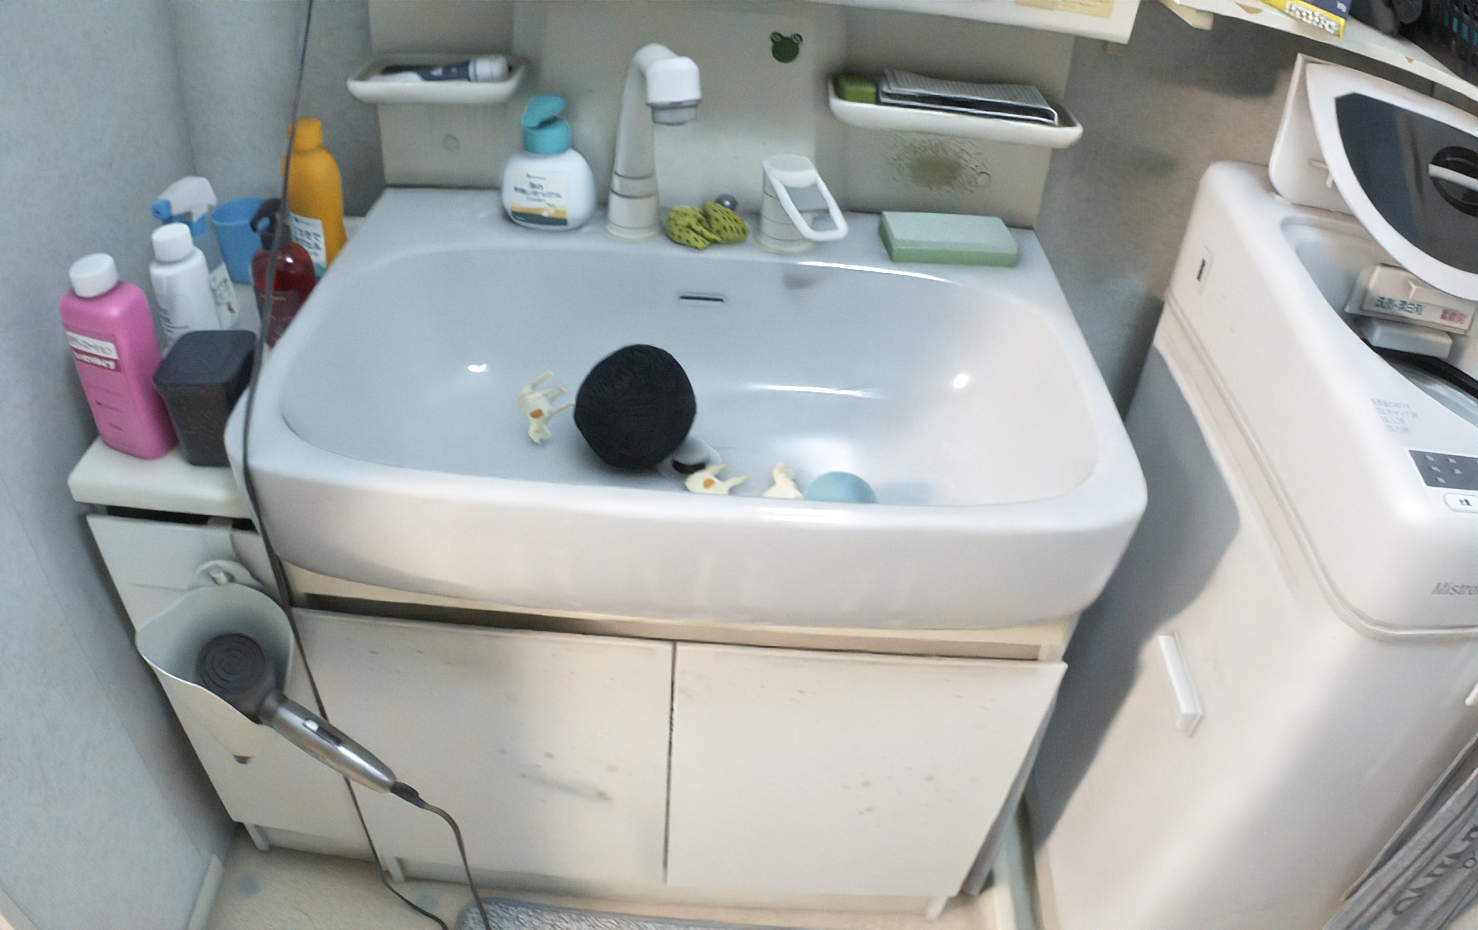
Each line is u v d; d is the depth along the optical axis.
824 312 1.056
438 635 0.943
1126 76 1.022
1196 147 1.066
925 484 0.986
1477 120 0.774
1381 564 0.630
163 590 0.955
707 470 0.966
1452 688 0.698
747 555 0.748
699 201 1.101
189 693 0.816
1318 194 0.873
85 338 0.810
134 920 1.041
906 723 0.993
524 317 1.066
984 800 1.080
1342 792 0.791
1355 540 0.654
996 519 0.735
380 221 1.058
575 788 1.094
